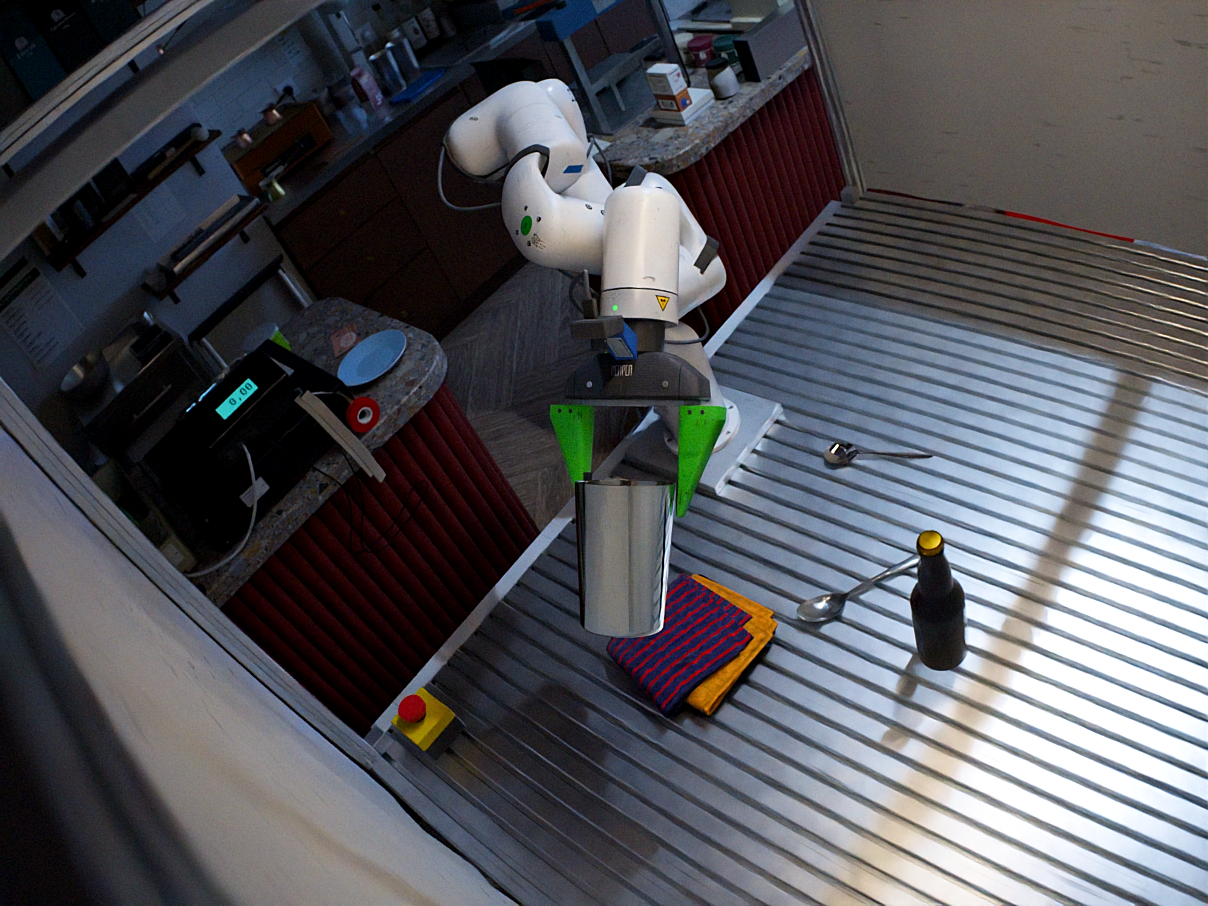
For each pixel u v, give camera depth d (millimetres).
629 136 2177
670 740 1142
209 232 2719
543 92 1067
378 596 1901
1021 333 1372
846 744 1046
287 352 1863
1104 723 921
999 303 1435
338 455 1714
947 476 1254
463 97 3299
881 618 1143
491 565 2102
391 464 1822
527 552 1464
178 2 784
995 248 1529
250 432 1644
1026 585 1086
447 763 1239
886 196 1749
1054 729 945
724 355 1608
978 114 1468
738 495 1377
